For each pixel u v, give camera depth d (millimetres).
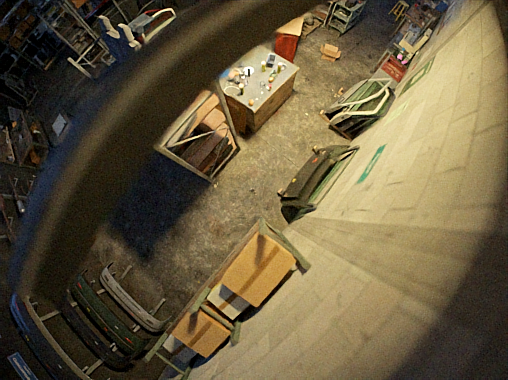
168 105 296
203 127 2156
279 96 2977
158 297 3078
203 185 3311
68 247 266
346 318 595
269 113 3218
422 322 328
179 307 3061
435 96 1044
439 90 1019
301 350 640
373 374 320
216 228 3230
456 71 858
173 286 3108
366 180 1441
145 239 3202
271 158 3361
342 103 2654
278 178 3322
